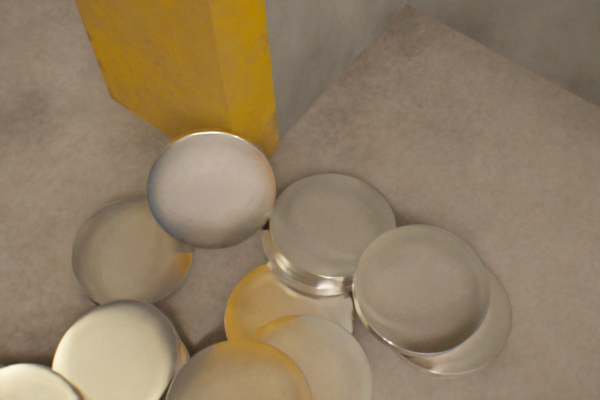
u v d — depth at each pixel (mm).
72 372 623
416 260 635
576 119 743
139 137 749
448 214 701
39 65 794
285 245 657
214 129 643
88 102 770
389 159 729
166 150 641
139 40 636
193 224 669
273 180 659
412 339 609
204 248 678
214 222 670
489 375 633
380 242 637
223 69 587
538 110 749
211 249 679
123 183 727
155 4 575
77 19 821
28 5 832
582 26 689
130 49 660
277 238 660
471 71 772
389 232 641
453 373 624
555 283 667
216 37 556
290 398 569
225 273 682
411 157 729
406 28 800
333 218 674
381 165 726
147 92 704
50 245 700
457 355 631
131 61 677
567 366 634
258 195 663
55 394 601
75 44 805
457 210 702
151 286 667
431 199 708
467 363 628
